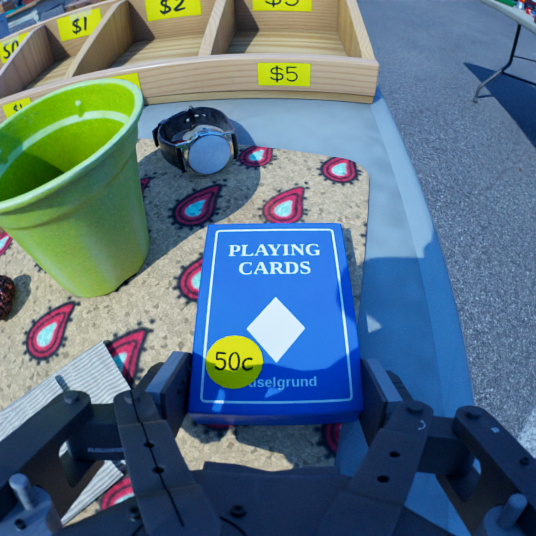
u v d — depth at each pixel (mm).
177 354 134
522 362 875
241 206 212
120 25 353
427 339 162
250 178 227
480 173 1386
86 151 177
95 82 150
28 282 185
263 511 59
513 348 905
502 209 1253
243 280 158
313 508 60
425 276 183
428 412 91
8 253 199
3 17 724
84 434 88
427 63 2173
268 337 142
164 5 365
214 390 130
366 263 189
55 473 70
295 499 62
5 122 138
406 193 221
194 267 187
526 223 1208
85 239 138
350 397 126
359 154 245
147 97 294
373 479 60
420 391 147
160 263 189
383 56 2186
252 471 73
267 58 263
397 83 1896
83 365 151
